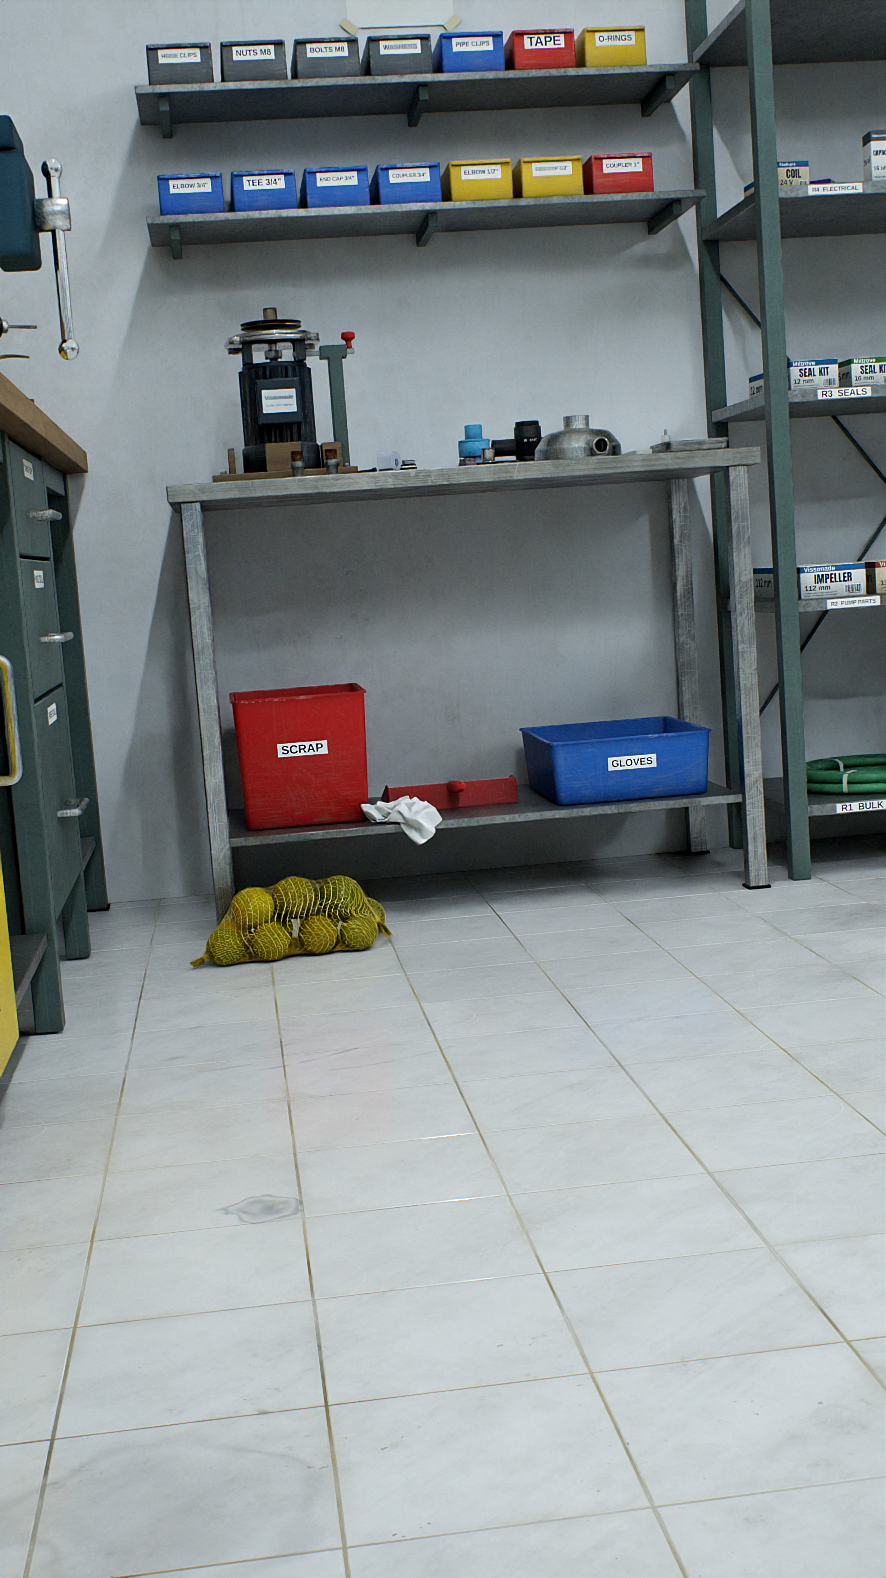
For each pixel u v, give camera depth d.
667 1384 1.381
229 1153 2.014
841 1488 1.212
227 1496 1.260
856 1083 2.105
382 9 3.537
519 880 3.593
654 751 3.331
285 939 2.987
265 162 3.545
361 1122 2.092
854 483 3.758
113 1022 2.659
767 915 3.085
